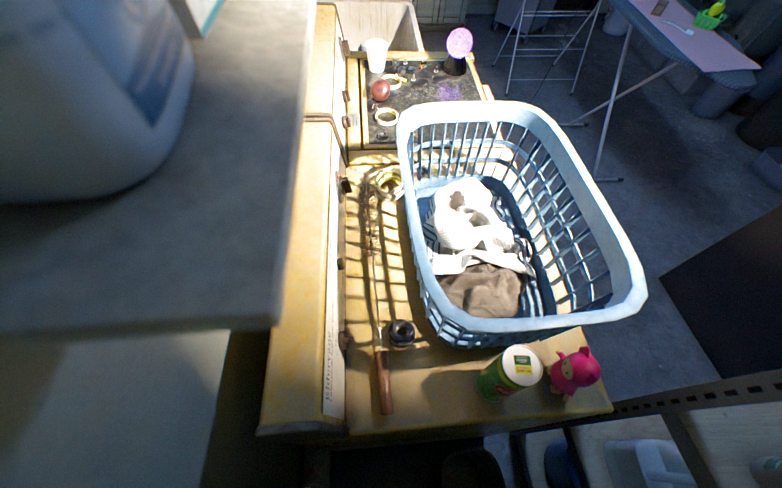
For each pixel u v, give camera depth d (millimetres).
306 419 491
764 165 2407
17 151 150
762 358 1483
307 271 626
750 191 2363
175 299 154
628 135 2657
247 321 156
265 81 252
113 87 160
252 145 213
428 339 735
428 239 868
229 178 197
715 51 1595
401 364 703
